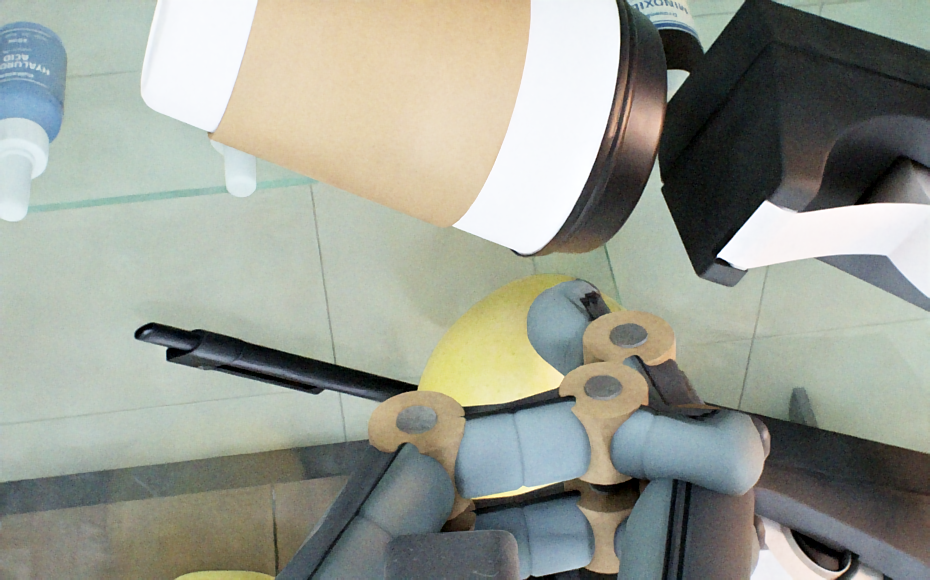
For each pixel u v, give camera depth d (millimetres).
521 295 403
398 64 300
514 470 215
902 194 370
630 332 244
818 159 327
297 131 305
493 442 214
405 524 202
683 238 353
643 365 236
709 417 213
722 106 357
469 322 404
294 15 295
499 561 154
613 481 221
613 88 310
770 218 328
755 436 212
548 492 232
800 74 340
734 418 212
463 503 219
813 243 349
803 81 340
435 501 208
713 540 203
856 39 366
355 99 301
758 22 352
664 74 319
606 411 215
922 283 368
